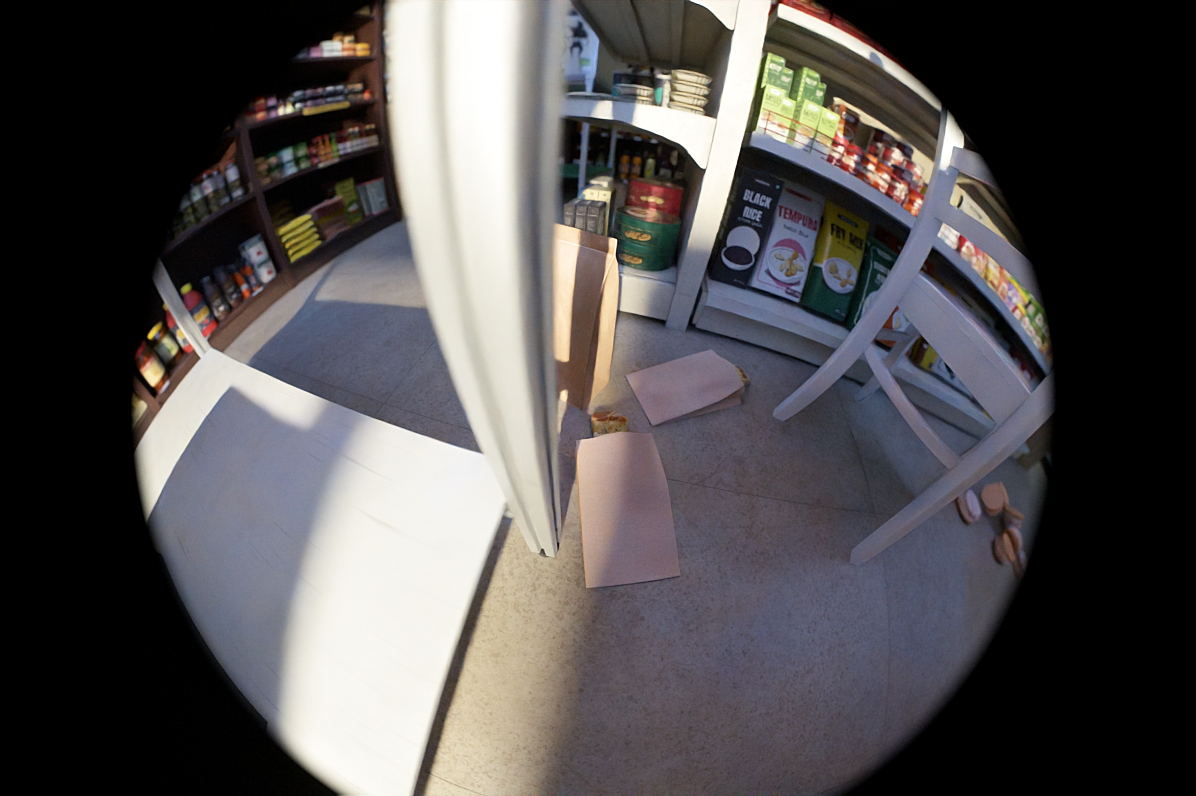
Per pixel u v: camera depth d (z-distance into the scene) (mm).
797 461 570
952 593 310
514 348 105
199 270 505
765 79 350
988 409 178
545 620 360
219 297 559
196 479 170
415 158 55
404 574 190
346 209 1166
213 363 311
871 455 594
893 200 399
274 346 682
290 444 243
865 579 387
